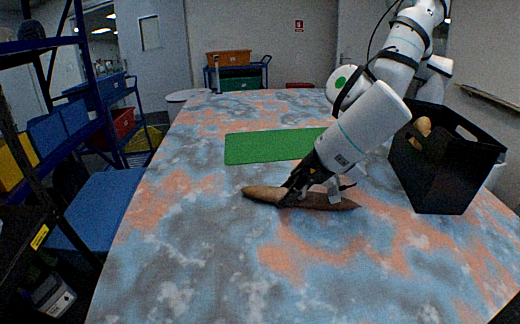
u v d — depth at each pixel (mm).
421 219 452
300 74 3074
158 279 358
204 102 1435
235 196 578
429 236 401
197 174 674
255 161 725
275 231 468
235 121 1074
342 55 2357
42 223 345
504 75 932
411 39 356
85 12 2040
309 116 1118
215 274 375
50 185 1842
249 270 383
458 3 1138
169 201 562
